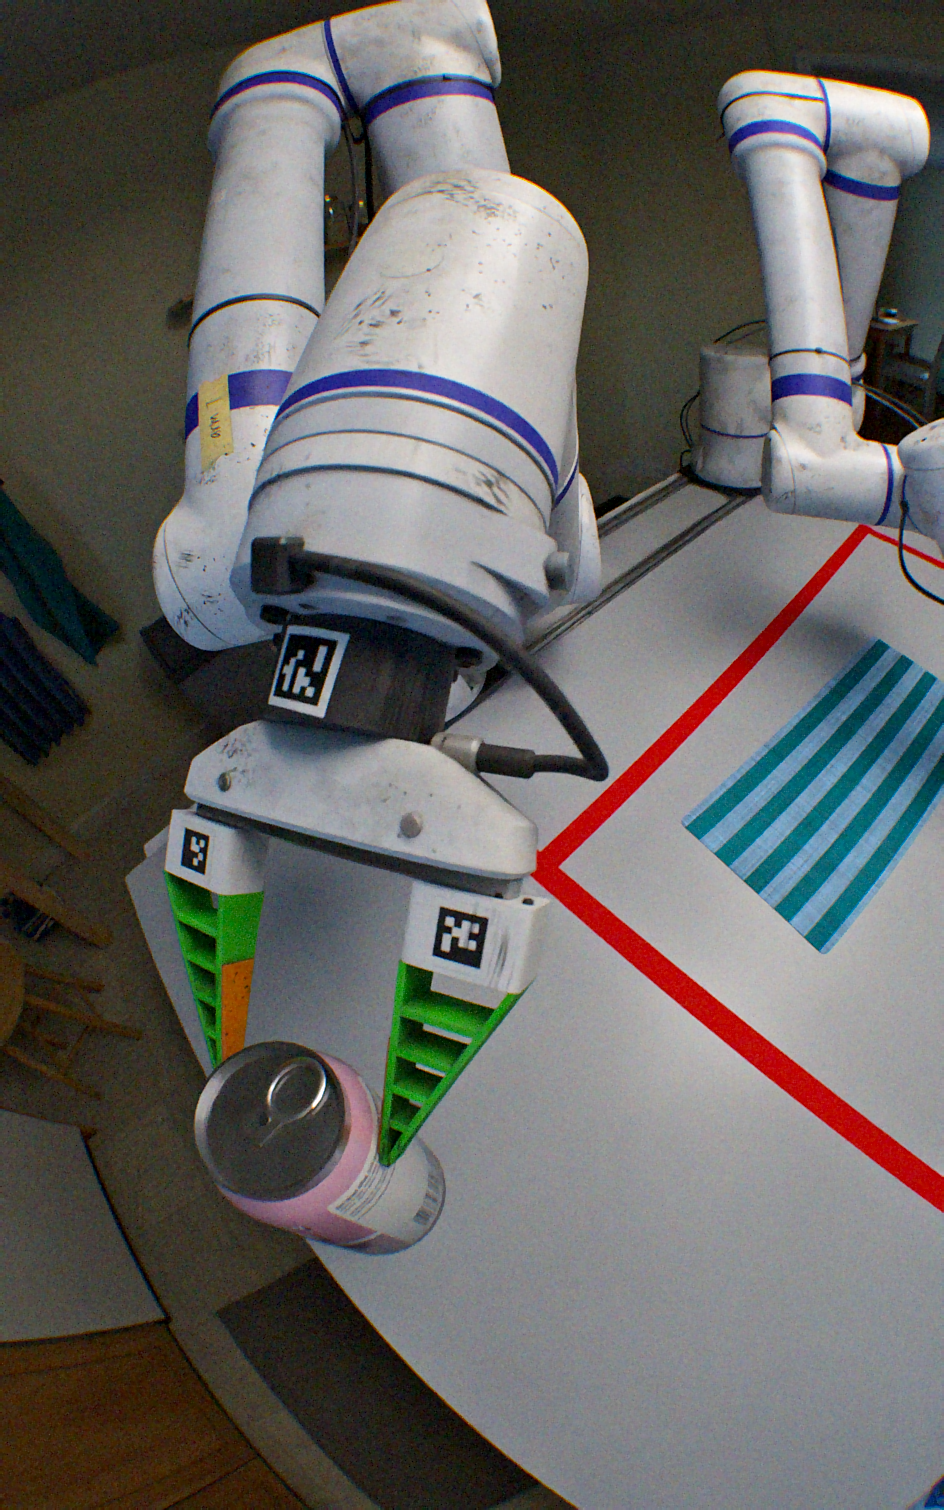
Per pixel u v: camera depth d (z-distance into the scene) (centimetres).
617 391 242.1
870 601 78.4
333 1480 45.8
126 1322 59.5
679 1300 30.9
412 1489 44.7
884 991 44.3
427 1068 49.6
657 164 136.1
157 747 190.8
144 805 189.2
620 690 75.8
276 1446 52.1
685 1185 38.1
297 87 21.8
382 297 12.7
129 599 155.4
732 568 88.8
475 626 11.5
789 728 66.3
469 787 13.8
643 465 270.9
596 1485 18.0
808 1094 40.4
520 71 104.4
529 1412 25.2
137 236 89.5
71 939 155.9
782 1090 41.4
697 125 110.5
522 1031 50.6
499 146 31.4
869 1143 35.5
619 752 69.4
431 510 12.7
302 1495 41.0
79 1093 119.6
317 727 15.0
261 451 26.5
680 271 172.6
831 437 45.9
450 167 31.0
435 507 12.8
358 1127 14.0
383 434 12.3
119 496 135.2
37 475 113.2
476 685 76.0
